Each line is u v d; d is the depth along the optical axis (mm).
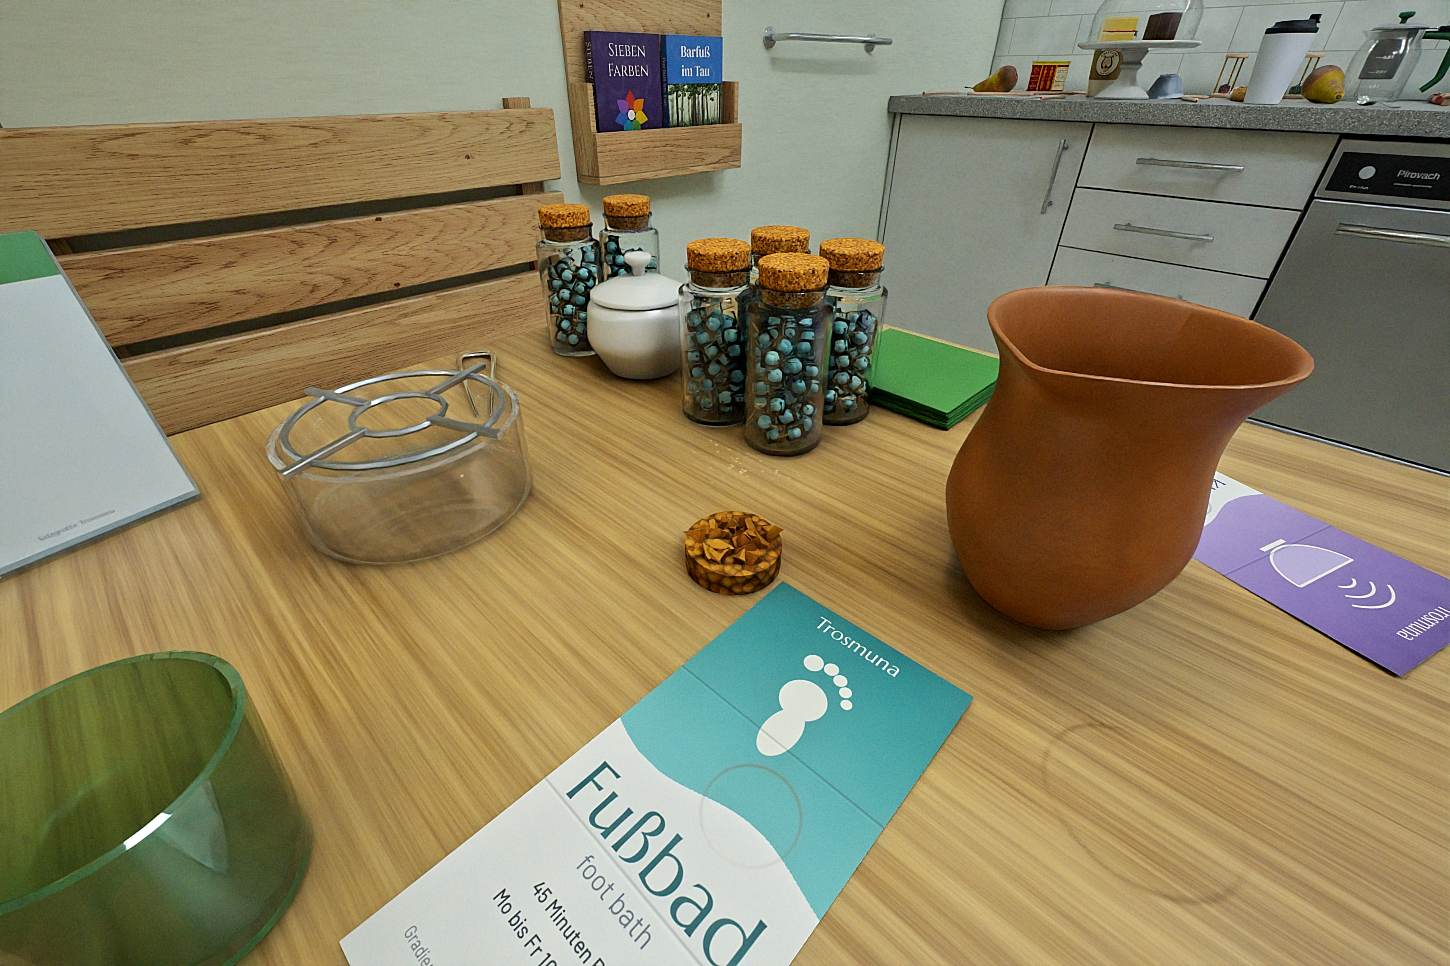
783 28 1374
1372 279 1226
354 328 953
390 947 178
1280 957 178
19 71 663
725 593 301
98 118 716
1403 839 206
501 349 568
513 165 1027
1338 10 1491
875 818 211
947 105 1632
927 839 206
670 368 507
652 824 209
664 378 515
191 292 799
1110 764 228
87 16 681
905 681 256
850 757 229
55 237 698
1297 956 179
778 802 216
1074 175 1525
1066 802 216
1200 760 229
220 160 769
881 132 1773
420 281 995
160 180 739
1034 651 272
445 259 1009
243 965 177
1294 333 1340
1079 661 268
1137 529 224
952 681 259
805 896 191
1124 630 283
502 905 188
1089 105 1418
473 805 215
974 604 296
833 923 185
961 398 448
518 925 184
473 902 189
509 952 178
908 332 606
